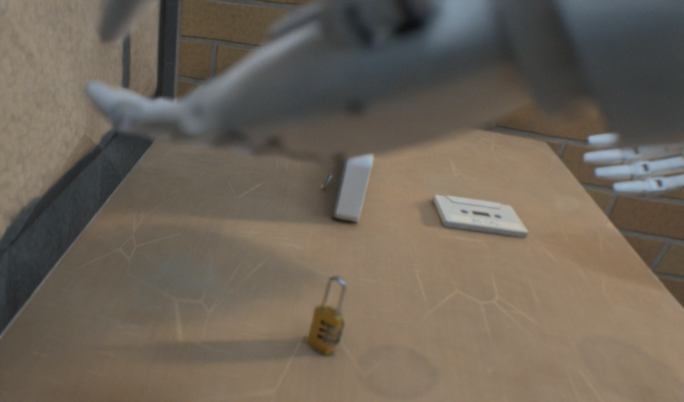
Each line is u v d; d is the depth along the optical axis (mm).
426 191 694
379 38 150
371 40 146
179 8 798
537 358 438
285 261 543
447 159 790
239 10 954
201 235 575
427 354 438
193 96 183
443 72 134
